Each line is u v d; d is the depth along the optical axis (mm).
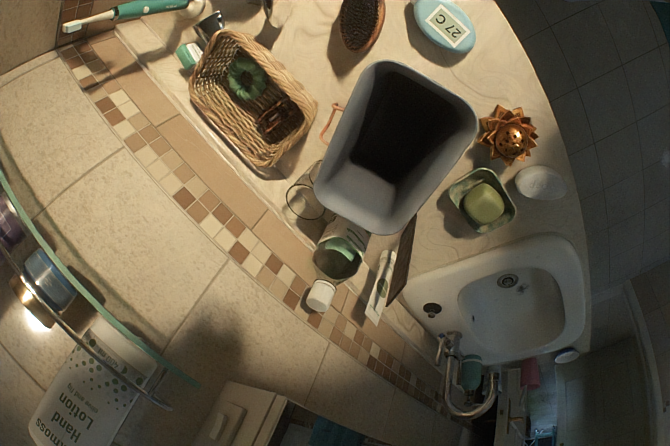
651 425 454
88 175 279
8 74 169
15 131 189
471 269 507
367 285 613
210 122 454
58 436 94
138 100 369
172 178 384
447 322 646
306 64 384
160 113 398
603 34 571
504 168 380
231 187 465
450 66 318
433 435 610
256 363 375
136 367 180
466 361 707
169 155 391
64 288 160
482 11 252
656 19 336
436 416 653
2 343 122
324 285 406
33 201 206
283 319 443
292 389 397
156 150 375
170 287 327
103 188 293
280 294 459
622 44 539
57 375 130
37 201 211
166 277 328
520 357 659
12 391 107
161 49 411
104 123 313
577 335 520
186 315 330
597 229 1116
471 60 302
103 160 303
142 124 366
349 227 470
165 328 300
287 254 504
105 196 293
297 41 362
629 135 752
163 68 405
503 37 263
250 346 380
